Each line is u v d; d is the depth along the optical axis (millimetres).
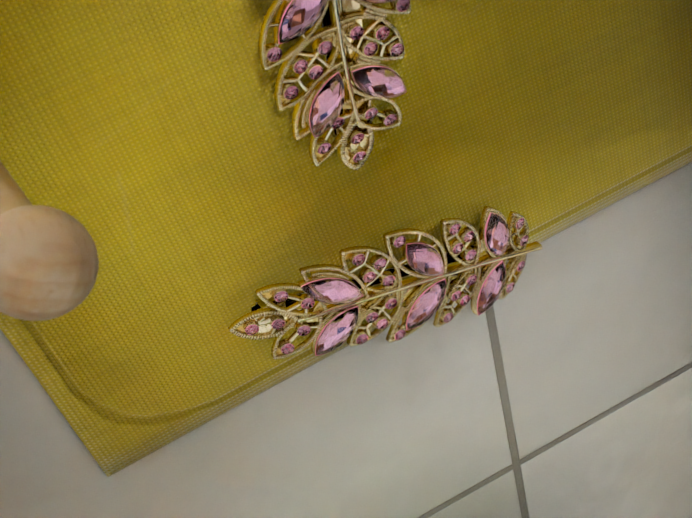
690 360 389
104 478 292
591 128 309
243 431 307
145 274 265
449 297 299
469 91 282
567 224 324
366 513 349
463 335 329
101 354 271
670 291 364
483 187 301
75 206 247
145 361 278
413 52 268
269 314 278
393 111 263
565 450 382
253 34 246
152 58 238
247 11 243
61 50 228
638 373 379
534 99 294
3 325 254
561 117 301
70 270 121
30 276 119
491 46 278
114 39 232
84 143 241
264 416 308
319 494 335
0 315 252
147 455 295
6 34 221
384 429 334
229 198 265
